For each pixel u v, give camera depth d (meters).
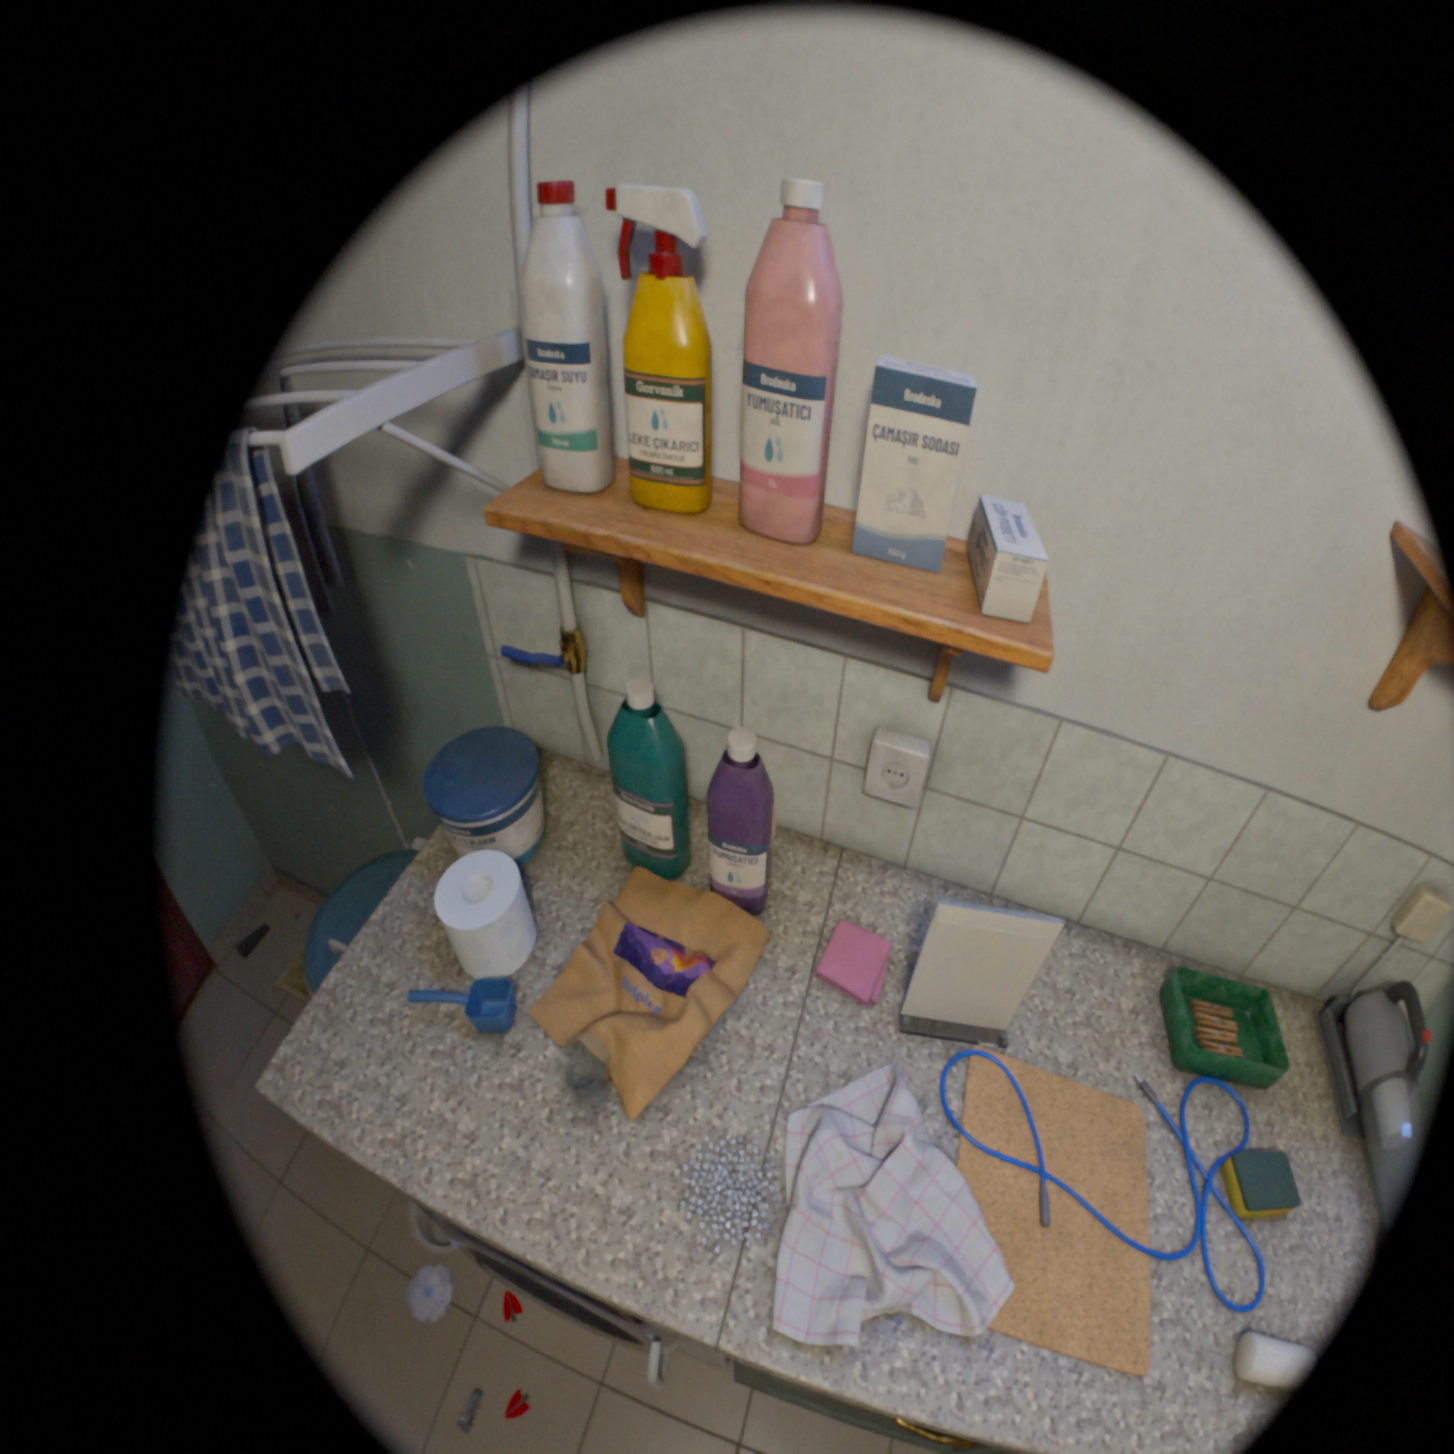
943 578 0.597
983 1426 0.540
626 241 0.491
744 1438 1.167
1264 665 0.650
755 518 0.598
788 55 0.447
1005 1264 0.635
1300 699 0.657
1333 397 0.477
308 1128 0.622
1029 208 0.480
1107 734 0.752
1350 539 0.543
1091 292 0.505
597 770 1.042
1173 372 0.521
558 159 0.535
